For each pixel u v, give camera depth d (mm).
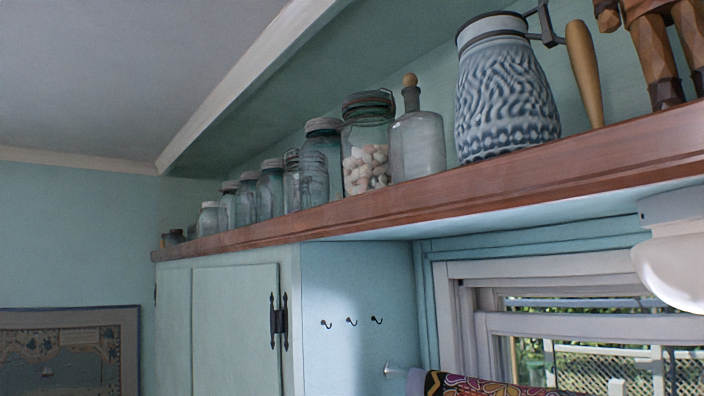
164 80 903
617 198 333
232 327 780
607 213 478
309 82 966
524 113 354
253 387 680
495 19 392
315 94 1037
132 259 1471
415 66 883
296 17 671
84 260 1357
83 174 1411
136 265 1476
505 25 390
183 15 671
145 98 988
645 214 339
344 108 580
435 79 830
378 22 737
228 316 803
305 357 612
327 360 636
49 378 1179
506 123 355
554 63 621
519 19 398
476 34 401
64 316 1260
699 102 209
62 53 738
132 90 937
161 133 1252
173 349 1167
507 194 313
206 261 987
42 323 1208
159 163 1540
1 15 582
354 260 716
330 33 764
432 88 835
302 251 648
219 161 1623
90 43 719
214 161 1618
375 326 716
